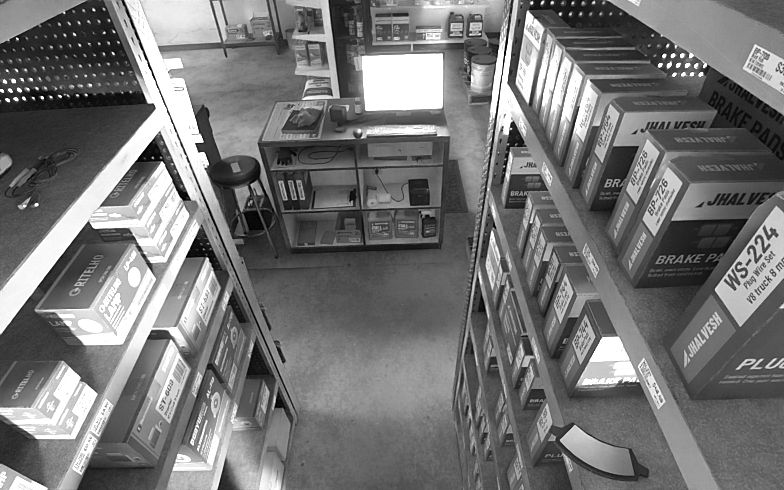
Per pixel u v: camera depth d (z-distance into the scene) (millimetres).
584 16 1012
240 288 1578
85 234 1187
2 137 967
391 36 6559
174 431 1087
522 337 1052
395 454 2215
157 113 1049
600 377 726
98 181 829
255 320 1831
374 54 2483
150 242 1046
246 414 1745
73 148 885
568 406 765
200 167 1273
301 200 2929
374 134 2584
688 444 410
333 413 2387
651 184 501
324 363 2623
